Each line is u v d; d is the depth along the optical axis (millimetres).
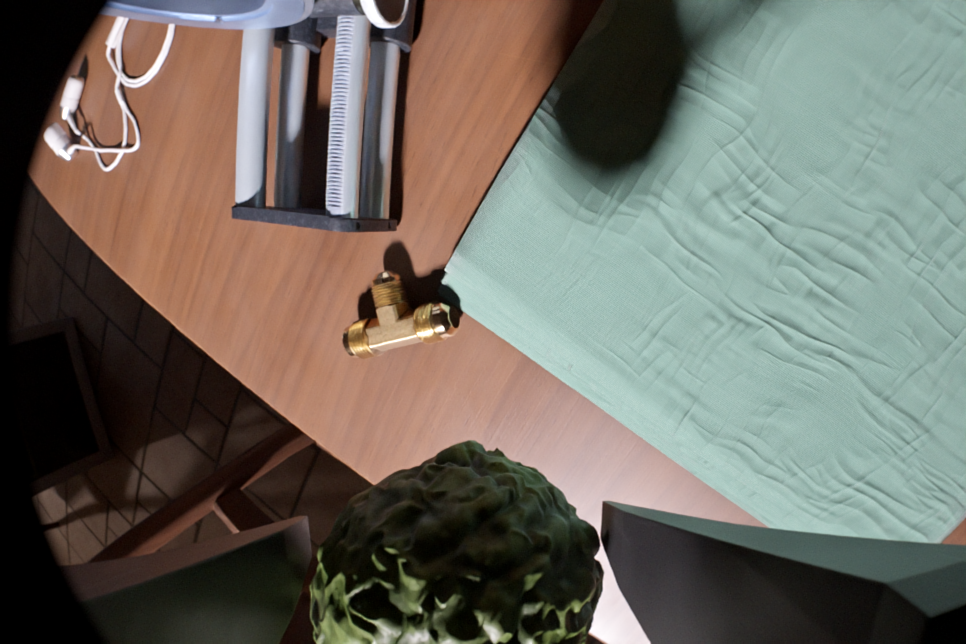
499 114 211
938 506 195
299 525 95
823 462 200
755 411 203
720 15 177
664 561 86
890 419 192
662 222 197
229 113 241
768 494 209
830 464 200
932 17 161
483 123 213
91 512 1549
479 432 244
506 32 203
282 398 268
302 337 257
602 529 115
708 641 73
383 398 253
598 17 188
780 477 206
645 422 216
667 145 192
